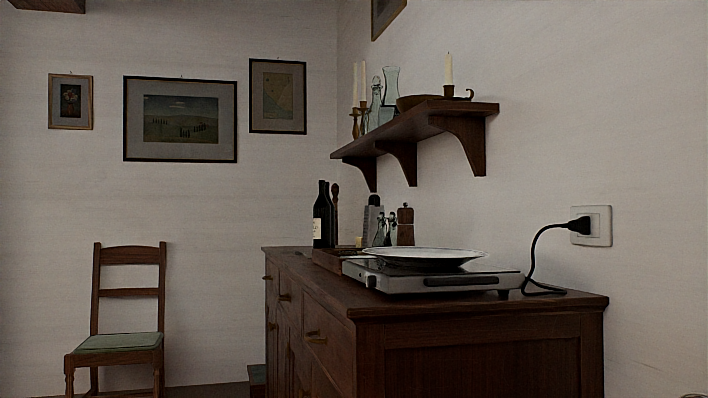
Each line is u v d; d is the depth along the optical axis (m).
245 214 3.256
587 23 1.091
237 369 3.223
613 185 1.019
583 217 1.068
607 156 1.034
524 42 1.316
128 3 3.130
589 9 1.085
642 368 0.949
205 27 3.228
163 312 3.019
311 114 3.366
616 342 1.011
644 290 0.944
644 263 0.944
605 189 1.040
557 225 1.057
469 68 1.604
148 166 3.134
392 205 2.314
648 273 0.936
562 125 1.170
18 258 2.965
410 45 2.098
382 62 2.457
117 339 2.797
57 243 3.012
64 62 3.043
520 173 1.333
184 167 3.181
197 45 3.215
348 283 1.240
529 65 1.294
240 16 3.278
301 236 3.332
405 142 2.016
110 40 3.103
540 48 1.250
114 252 3.045
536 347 1.017
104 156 3.080
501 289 1.029
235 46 3.267
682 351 0.867
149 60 3.150
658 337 0.914
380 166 2.486
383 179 2.440
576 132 1.124
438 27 1.831
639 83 0.956
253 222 3.266
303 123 3.336
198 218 3.192
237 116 3.260
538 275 1.257
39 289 2.985
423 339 0.958
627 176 0.984
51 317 2.996
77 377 3.019
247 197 3.262
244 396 3.228
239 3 3.279
